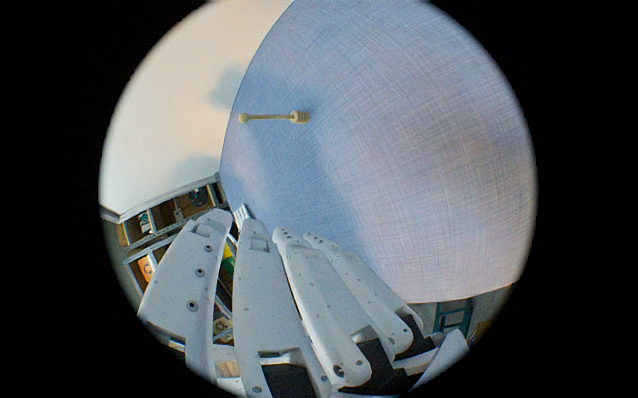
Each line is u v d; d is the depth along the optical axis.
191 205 1.061
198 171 0.635
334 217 0.238
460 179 0.099
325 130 0.194
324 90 0.170
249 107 0.314
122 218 0.232
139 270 0.335
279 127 0.258
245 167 0.433
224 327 0.777
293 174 0.273
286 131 0.248
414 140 0.123
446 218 0.119
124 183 0.189
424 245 0.145
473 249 0.094
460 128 0.083
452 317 0.560
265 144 0.309
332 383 0.083
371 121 0.148
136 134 0.146
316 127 0.202
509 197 0.051
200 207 1.126
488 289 0.063
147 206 0.416
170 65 0.096
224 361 0.127
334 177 0.212
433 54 0.064
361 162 0.176
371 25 0.083
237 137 0.419
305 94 0.193
